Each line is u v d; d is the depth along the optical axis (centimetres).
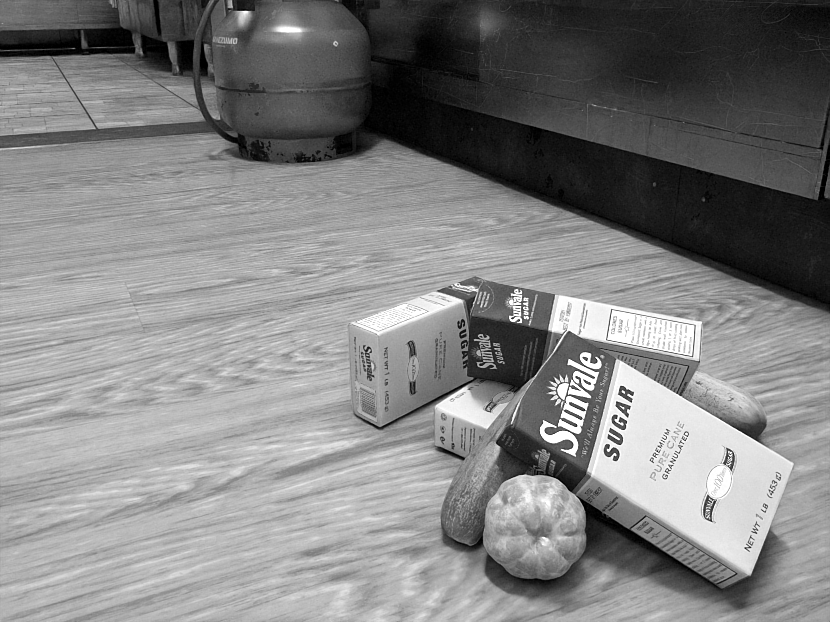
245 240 122.7
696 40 101.1
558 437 51.5
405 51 185.8
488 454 55.8
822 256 96.1
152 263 112.6
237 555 54.5
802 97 88.6
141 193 151.2
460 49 162.4
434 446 67.4
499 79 144.7
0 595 51.0
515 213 136.8
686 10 101.8
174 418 71.9
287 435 69.1
